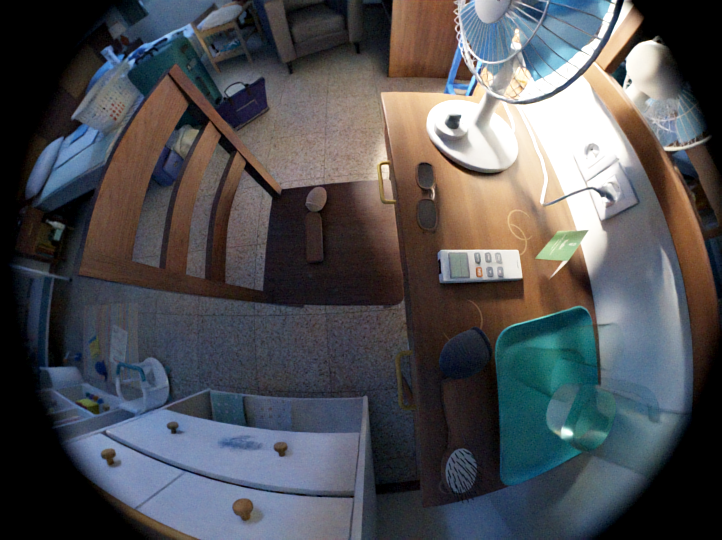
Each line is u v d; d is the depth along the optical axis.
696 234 0.118
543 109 0.389
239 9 1.237
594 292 0.324
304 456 0.439
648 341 0.197
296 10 1.286
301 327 1.031
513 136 0.402
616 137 0.231
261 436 0.519
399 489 0.758
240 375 0.959
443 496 0.240
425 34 1.143
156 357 0.958
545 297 0.327
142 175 0.241
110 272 0.180
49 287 0.840
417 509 0.619
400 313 1.049
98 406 0.765
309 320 1.040
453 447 0.254
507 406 0.277
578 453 0.225
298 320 1.040
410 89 1.481
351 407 0.860
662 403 0.146
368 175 1.251
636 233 0.227
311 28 1.246
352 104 1.426
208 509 0.209
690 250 0.128
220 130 0.395
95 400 0.754
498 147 0.379
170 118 0.272
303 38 1.298
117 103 0.884
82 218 1.242
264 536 0.183
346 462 0.419
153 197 1.254
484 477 0.247
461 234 0.357
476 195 0.377
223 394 0.842
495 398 0.286
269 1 0.913
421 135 0.414
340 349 1.004
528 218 0.366
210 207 1.212
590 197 0.319
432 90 1.483
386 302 0.618
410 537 0.473
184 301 1.055
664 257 0.178
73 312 0.996
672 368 0.145
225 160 1.310
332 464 0.410
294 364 0.983
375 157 1.286
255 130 1.377
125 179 0.209
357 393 0.948
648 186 0.193
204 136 0.357
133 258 1.126
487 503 0.567
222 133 0.404
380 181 0.470
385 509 0.639
